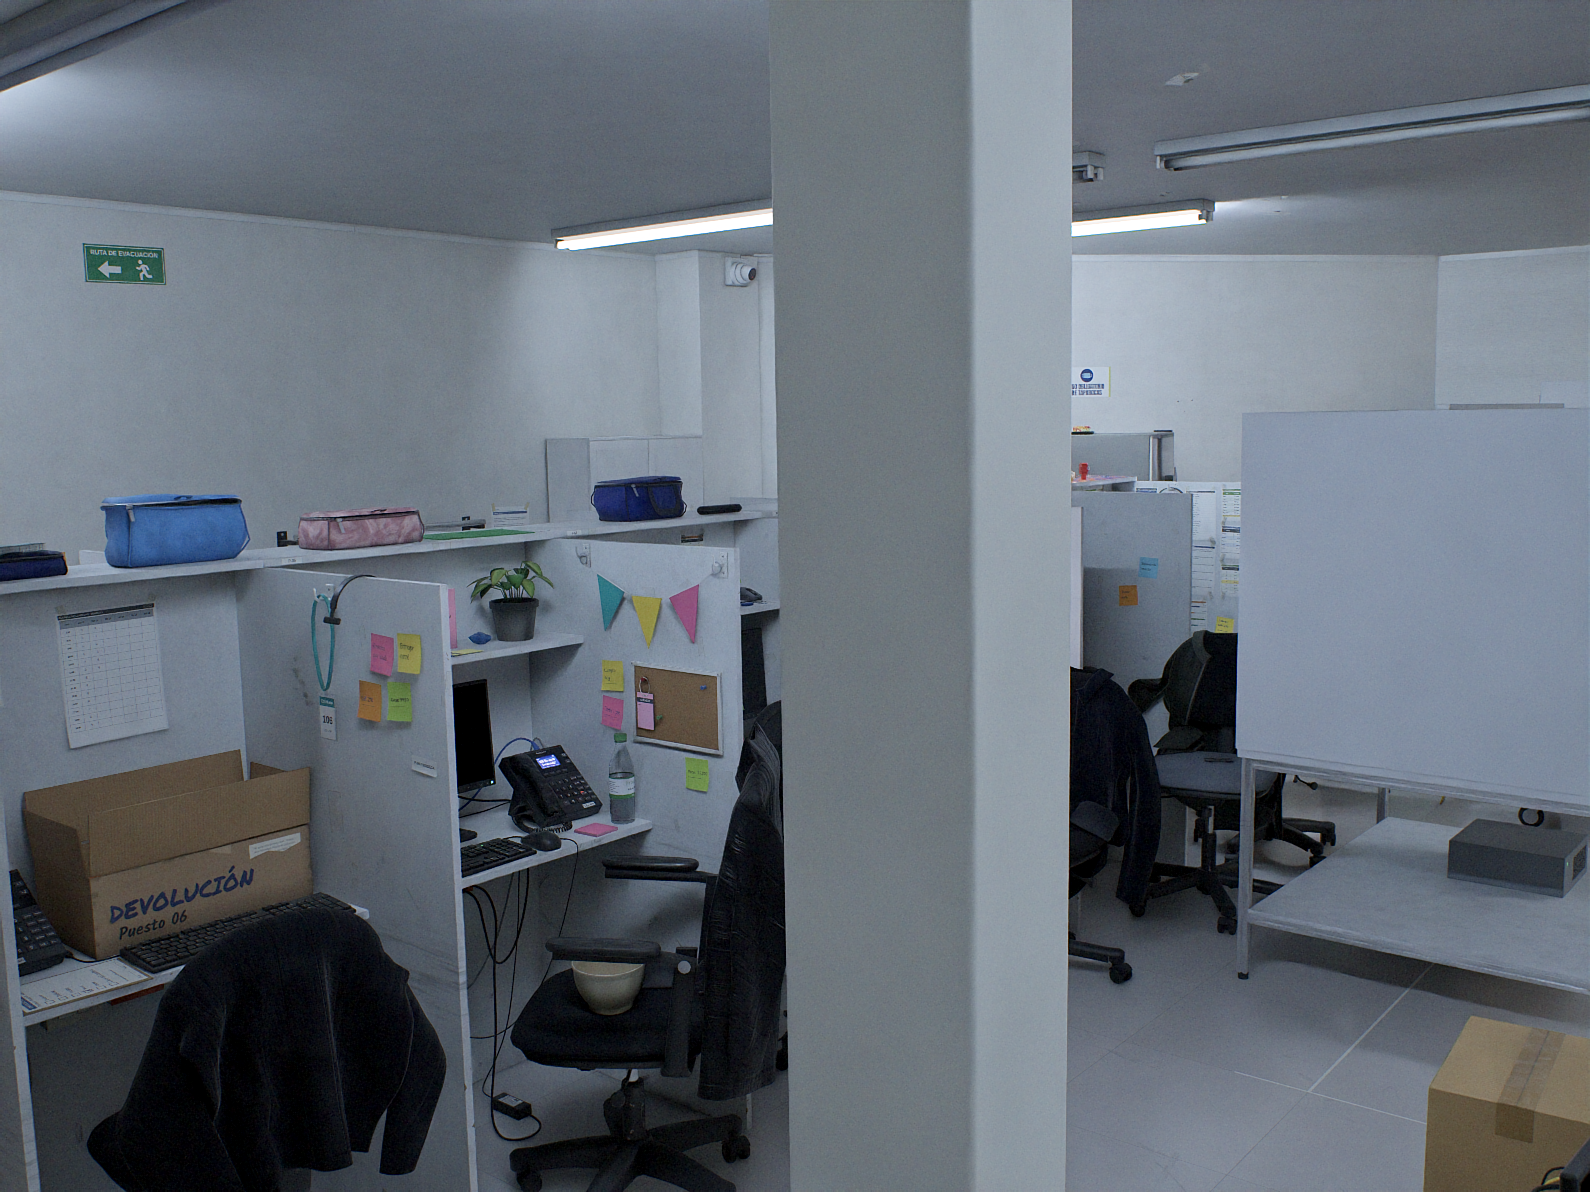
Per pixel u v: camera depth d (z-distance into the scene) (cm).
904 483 46.6
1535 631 380.4
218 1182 233.5
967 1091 47.5
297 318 552.3
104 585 300.7
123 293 499.8
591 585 372.2
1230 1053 395.2
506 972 391.8
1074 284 735.5
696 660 351.3
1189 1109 363.8
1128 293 739.5
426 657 280.8
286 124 377.6
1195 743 530.2
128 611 305.0
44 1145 297.6
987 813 46.9
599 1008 313.9
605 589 366.0
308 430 559.2
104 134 383.5
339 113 366.0
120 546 300.0
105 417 497.9
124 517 300.3
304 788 307.0
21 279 473.2
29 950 267.7
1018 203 46.0
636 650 364.2
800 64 47.4
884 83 45.4
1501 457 381.5
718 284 691.2
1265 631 428.9
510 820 369.8
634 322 689.0
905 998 48.7
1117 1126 356.0
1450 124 374.6
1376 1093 369.5
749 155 438.1
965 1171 47.9
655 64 322.9
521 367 638.1
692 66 325.5
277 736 318.7
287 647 312.2
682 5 276.9
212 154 416.2
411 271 590.7
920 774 47.3
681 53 313.6
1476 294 747.9
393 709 289.0
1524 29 301.3
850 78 46.2
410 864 291.5
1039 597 48.6
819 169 47.4
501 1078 388.8
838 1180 51.5
